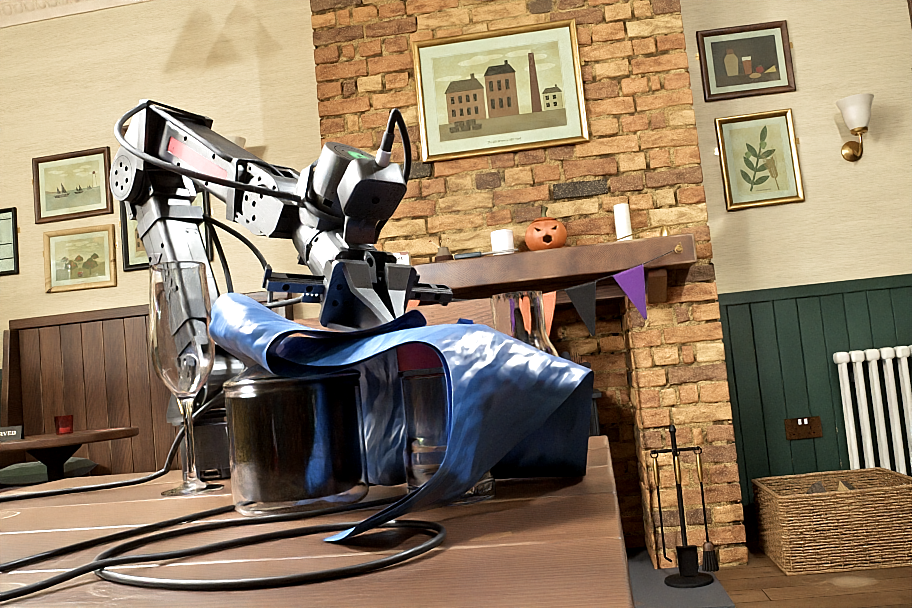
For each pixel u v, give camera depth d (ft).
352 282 2.161
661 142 10.463
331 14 11.179
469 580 1.144
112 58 12.927
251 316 1.837
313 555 1.417
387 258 2.313
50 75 13.053
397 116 2.199
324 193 2.402
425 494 1.519
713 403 10.178
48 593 1.291
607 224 10.487
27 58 13.132
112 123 12.844
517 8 10.841
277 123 12.478
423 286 2.423
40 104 13.039
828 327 11.219
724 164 11.492
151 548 1.623
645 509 10.747
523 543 1.360
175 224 3.042
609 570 1.122
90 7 13.002
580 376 1.837
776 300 11.337
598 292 10.409
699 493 10.102
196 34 12.763
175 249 2.983
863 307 11.176
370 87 11.026
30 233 12.898
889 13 11.402
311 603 1.099
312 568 1.313
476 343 1.780
